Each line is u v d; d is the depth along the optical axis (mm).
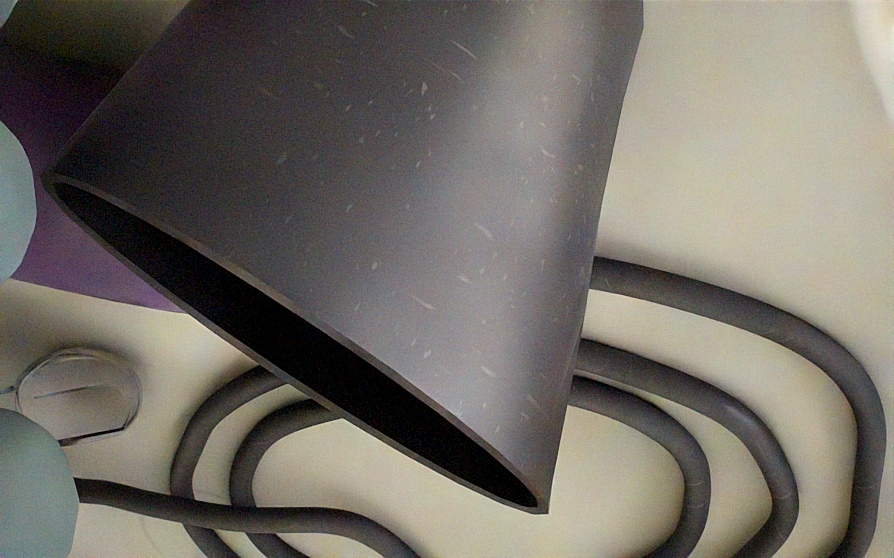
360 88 202
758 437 296
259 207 197
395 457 345
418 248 203
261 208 197
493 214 207
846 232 261
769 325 274
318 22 204
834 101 243
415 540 365
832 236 262
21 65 266
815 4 231
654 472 321
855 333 276
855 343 278
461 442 218
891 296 267
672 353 294
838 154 250
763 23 237
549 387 213
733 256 272
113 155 195
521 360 209
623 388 306
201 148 197
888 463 298
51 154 261
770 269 272
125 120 198
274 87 200
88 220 200
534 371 211
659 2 240
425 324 203
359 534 357
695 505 315
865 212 256
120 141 196
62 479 191
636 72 251
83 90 264
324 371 215
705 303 275
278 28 203
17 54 268
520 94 210
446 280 204
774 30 237
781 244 267
